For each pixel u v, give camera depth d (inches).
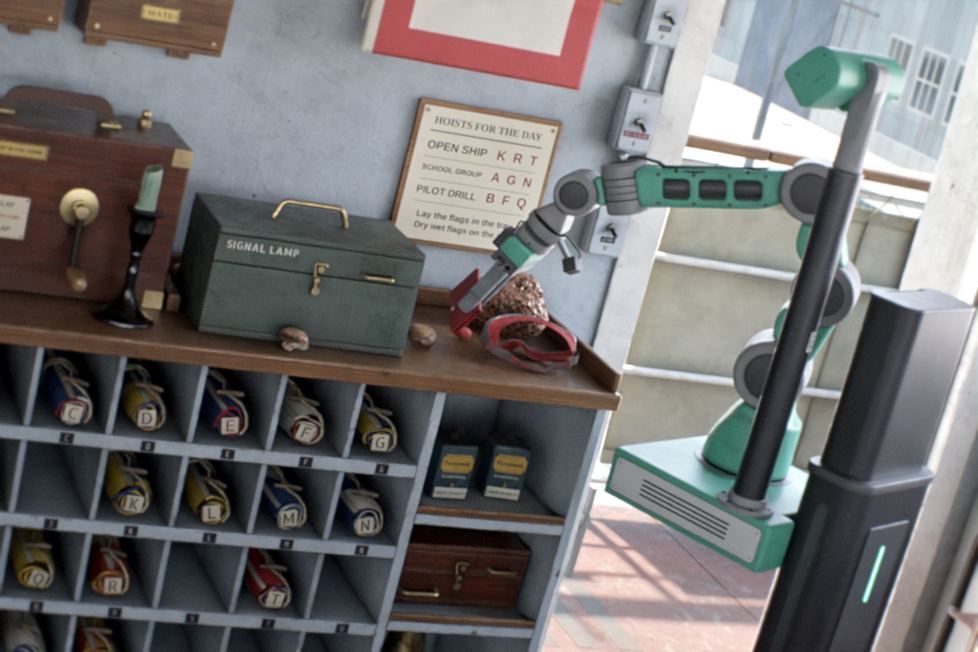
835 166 110.06
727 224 209.33
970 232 162.41
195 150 127.46
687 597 197.09
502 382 123.62
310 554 125.69
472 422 141.19
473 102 133.05
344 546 124.57
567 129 136.18
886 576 118.70
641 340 211.01
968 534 161.11
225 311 118.55
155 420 118.52
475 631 130.29
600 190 121.73
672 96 137.72
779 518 115.46
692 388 215.06
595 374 129.33
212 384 122.78
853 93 108.69
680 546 210.82
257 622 124.34
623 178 120.53
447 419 140.40
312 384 129.13
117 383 115.52
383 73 130.09
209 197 122.73
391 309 122.13
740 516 115.10
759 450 114.31
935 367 114.47
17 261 116.64
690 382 214.73
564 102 135.37
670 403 214.73
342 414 123.28
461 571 131.83
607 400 126.64
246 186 129.57
